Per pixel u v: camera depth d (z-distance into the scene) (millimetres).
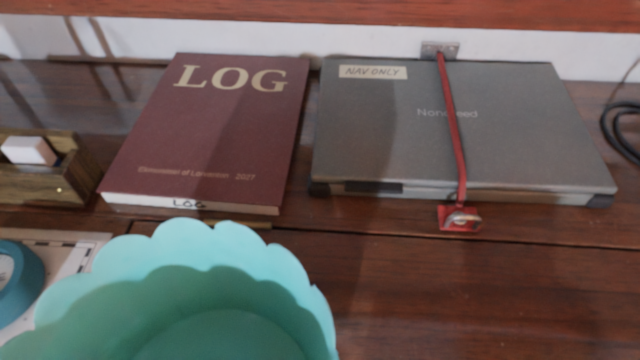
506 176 413
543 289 368
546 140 445
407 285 371
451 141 445
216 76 538
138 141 461
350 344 338
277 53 567
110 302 283
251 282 316
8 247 364
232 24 537
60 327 252
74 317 260
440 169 419
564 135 450
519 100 488
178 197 410
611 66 543
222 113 491
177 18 244
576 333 342
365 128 459
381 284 372
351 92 501
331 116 473
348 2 228
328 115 474
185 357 329
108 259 263
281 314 326
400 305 359
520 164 423
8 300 336
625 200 430
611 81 560
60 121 517
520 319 350
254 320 350
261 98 508
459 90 501
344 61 542
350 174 416
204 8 237
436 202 431
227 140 461
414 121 466
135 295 298
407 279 375
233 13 238
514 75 520
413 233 406
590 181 408
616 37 511
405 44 541
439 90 502
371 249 395
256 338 340
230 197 409
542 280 373
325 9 232
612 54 530
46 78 575
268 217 420
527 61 547
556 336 341
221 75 539
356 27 527
